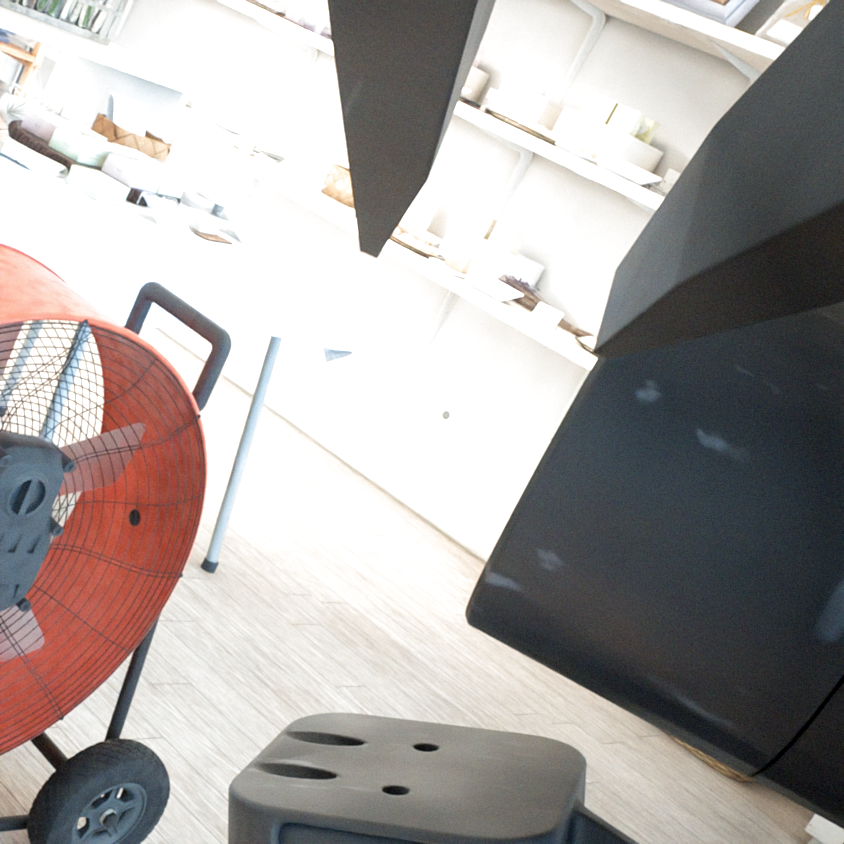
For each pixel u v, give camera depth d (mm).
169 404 1918
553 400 4346
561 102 4393
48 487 1746
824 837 3394
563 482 183
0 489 1709
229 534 3700
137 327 1988
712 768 3656
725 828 3327
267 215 5127
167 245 2587
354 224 4354
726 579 178
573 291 4326
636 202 3947
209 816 2401
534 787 222
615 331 122
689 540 179
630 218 4222
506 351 4462
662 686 190
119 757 2005
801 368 179
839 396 177
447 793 220
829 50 106
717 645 182
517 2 4516
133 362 1939
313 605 3496
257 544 3722
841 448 175
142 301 1973
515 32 4514
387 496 4676
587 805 3109
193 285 2716
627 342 122
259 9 4658
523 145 3993
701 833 3239
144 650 2065
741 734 188
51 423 2721
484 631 209
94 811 2041
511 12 4528
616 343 123
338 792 220
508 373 4453
